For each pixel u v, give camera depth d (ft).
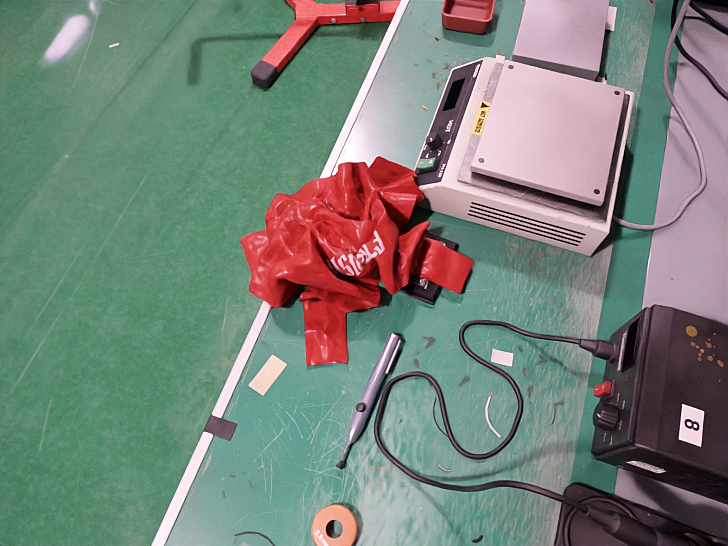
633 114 2.343
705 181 2.180
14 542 4.034
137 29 6.224
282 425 1.805
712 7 2.616
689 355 1.570
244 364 1.892
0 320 4.761
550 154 1.927
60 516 4.106
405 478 1.735
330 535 1.667
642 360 1.584
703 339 1.591
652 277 2.027
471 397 1.841
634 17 2.586
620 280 2.018
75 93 5.832
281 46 5.918
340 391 1.851
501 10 2.609
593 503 1.671
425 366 1.886
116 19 6.292
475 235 2.100
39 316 4.775
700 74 2.440
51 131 5.621
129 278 4.924
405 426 1.802
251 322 4.744
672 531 1.524
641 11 2.602
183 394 4.485
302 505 1.703
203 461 1.759
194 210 5.219
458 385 1.858
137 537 4.045
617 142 2.013
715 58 2.480
